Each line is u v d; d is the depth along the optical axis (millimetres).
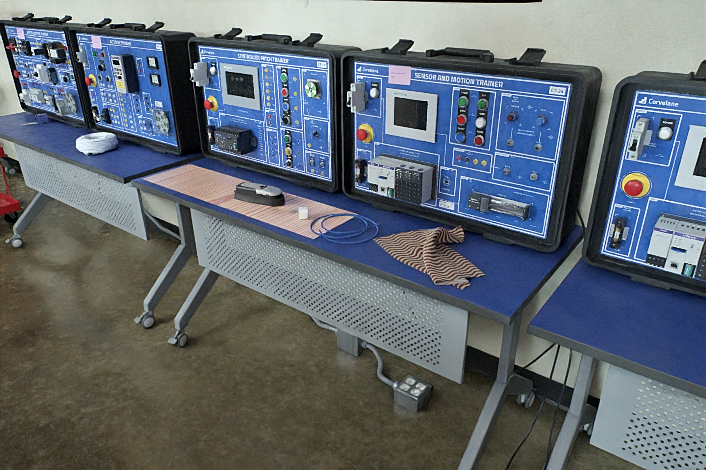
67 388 2092
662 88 1176
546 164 1391
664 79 1150
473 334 2114
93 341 2361
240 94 2009
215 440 1850
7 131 2716
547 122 1352
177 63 2145
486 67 1375
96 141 2333
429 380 2113
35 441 1854
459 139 1511
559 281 1808
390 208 1739
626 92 1222
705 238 1160
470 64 1404
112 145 2385
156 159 2275
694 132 1160
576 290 1305
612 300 1263
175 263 2466
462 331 1477
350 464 1754
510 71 1341
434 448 1810
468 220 1599
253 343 2337
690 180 1197
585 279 1352
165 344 2336
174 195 1894
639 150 1209
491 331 2055
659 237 1205
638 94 1206
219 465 1756
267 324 2463
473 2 1651
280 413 1962
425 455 1784
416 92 1545
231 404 2005
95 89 2545
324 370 2173
